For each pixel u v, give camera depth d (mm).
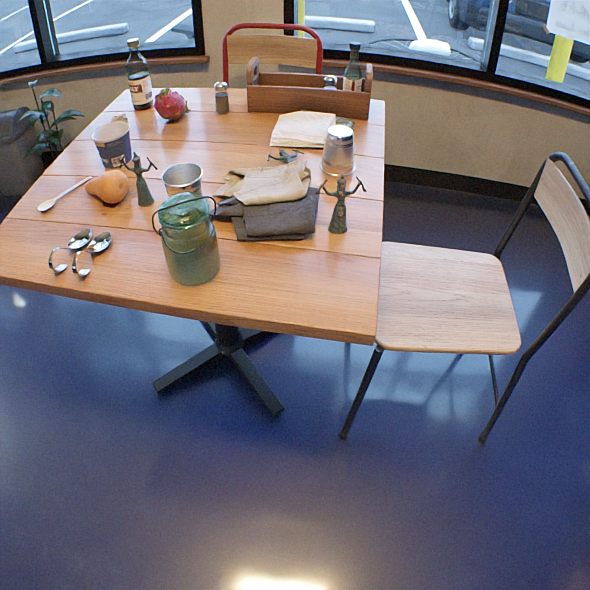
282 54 1503
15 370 1424
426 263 1147
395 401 1380
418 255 1167
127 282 712
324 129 976
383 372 1452
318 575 1019
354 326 656
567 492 1118
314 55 1468
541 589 918
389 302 1061
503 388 1394
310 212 761
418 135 1938
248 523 1122
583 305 1631
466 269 1134
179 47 1750
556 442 1241
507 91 1627
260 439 1298
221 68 1821
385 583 995
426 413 1347
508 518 1090
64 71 1816
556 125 1727
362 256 754
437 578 992
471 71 1639
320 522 1125
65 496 1134
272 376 1445
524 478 1172
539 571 959
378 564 1035
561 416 1304
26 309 1617
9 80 1851
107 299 704
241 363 1418
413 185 2143
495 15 1437
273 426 1327
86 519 1093
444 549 1049
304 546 1078
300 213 767
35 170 2124
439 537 1075
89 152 998
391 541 1079
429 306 1052
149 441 1281
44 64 1827
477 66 1661
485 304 1055
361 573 1019
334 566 1036
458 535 1074
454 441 1277
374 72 1742
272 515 1139
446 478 1197
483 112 1778
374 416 1346
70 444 1253
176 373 1404
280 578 1014
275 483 1205
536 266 1781
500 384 1405
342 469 1232
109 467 1214
